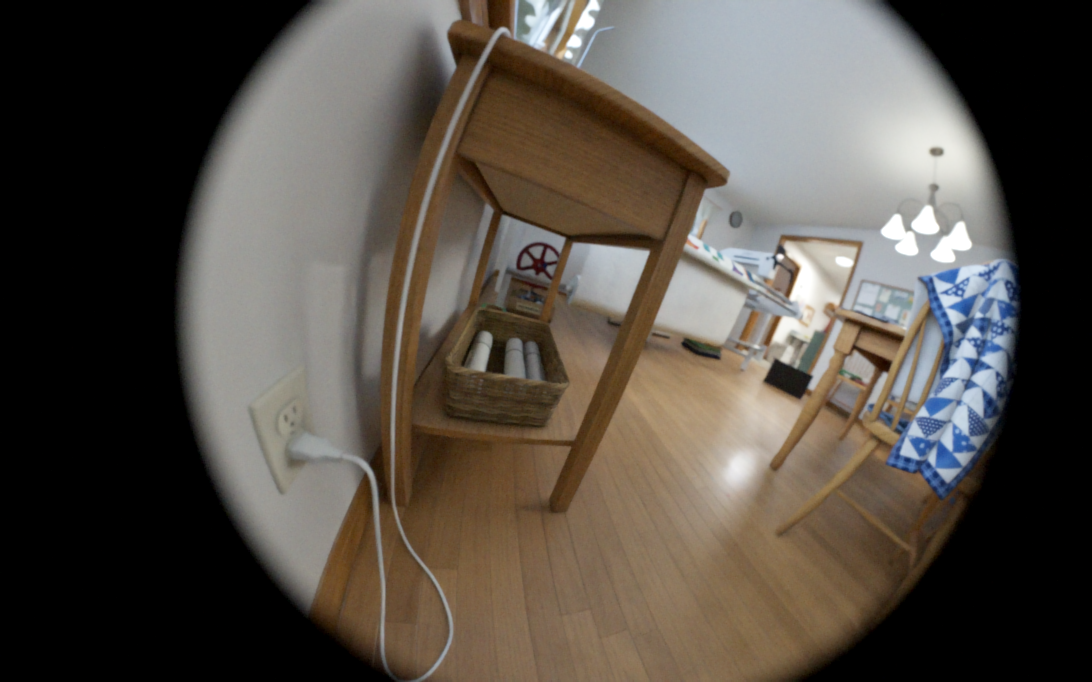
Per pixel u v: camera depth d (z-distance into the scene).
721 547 0.454
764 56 1.089
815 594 0.310
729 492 0.663
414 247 0.211
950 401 0.239
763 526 0.536
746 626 0.259
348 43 0.084
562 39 1.169
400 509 0.323
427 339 0.607
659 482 0.642
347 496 0.231
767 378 2.450
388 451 0.293
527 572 0.314
